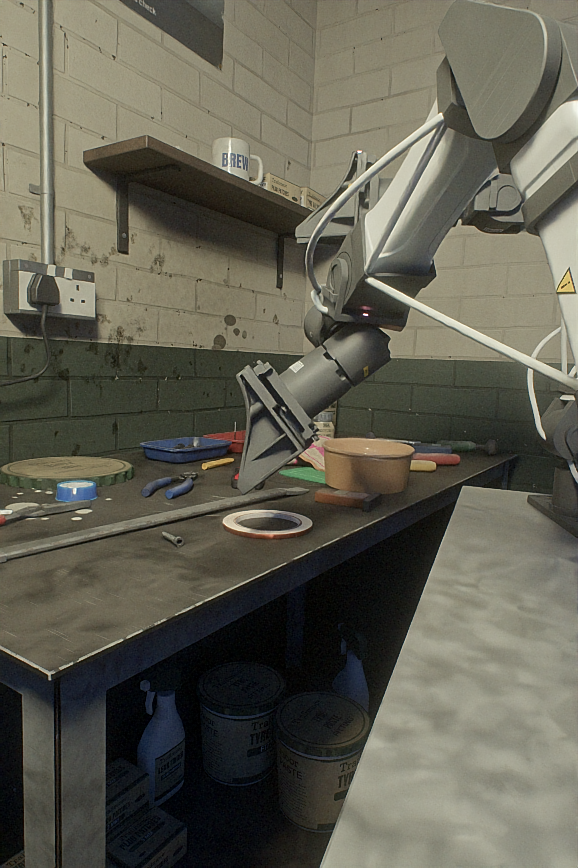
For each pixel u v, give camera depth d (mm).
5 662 418
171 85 1214
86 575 516
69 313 1012
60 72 1005
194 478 936
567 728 317
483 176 434
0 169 935
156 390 1260
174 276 1272
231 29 1347
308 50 1609
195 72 1267
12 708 1045
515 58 315
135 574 523
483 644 410
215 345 1405
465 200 454
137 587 493
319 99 1640
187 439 1229
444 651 398
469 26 353
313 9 1610
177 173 1092
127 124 1131
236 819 1168
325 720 1192
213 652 1513
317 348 596
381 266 510
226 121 1363
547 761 289
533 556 612
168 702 1200
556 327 1347
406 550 1596
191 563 556
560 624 448
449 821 248
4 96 929
